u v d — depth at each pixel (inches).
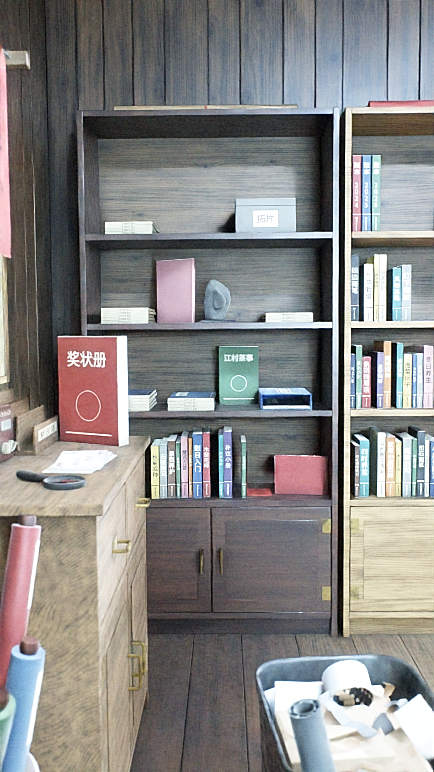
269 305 113.77
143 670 71.10
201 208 112.81
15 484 58.85
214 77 113.03
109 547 58.63
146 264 113.50
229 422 115.13
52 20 112.67
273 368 114.46
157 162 112.38
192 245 108.67
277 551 104.10
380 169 102.39
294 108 99.81
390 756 43.75
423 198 112.37
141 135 110.30
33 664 41.17
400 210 112.53
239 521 103.84
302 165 112.20
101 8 112.49
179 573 104.47
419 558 103.97
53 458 70.47
